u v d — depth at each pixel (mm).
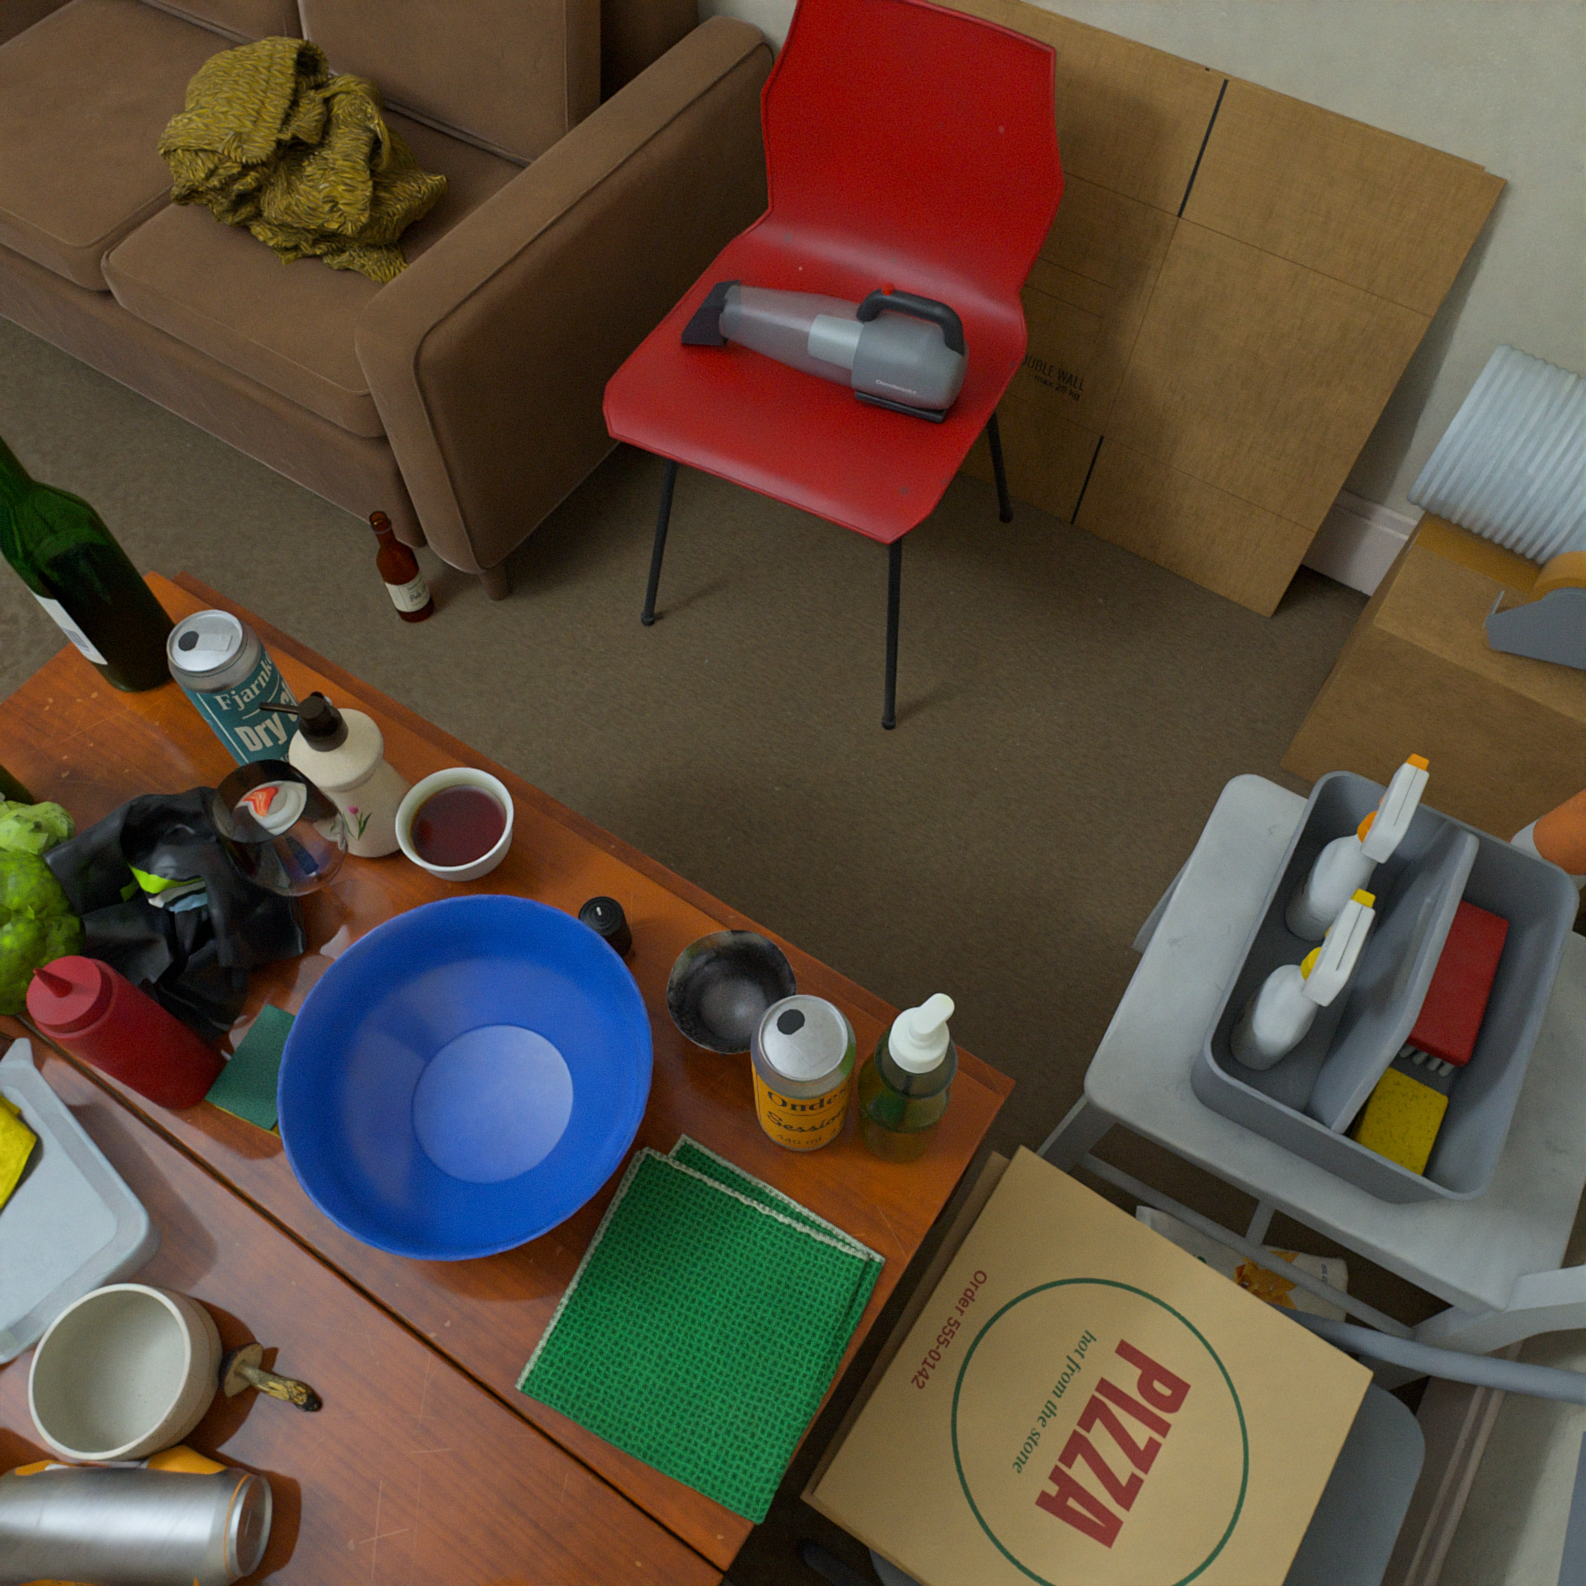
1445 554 1660
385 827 992
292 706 894
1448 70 1452
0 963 876
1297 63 1541
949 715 1967
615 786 1908
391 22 1846
